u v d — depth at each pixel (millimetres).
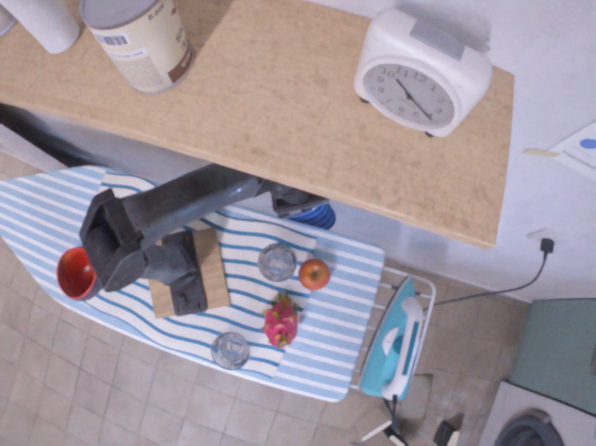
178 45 302
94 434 1538
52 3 294
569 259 848
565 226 667
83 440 1528
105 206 397
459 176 324
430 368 1626
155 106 337
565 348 1202
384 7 337
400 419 1577
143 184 881
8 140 1049
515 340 1645
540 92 356
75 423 1545
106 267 426
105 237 436
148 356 1632
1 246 1725
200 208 447
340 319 824
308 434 1566
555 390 1162
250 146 328
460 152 329
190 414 1579
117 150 1371
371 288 837
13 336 1627
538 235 758
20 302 1666
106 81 344
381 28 239
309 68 345
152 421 1566
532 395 1289
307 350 810
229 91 339
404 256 1568
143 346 1641
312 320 823
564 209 599
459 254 1219
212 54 348
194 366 1627
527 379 1375
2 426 1527
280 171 324
